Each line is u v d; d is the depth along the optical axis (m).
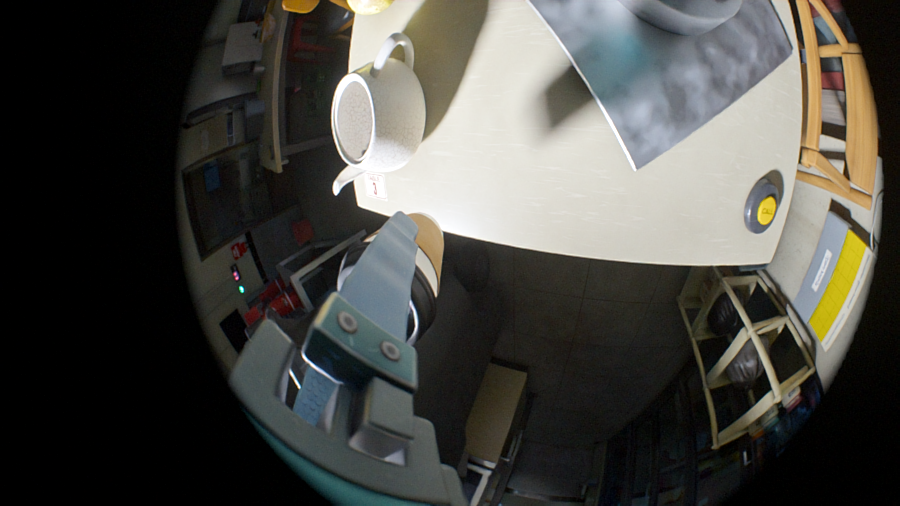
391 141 0.192
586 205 0.225
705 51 0.144
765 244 0.172
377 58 0.159
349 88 0.198
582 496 0.993
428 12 0.210
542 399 1.553
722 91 0.149
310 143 0.694
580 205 0.226
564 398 1.475
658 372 1.159
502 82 0.214
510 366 1.404
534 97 0.210
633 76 0.172
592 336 1.182
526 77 0.207
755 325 0.369
